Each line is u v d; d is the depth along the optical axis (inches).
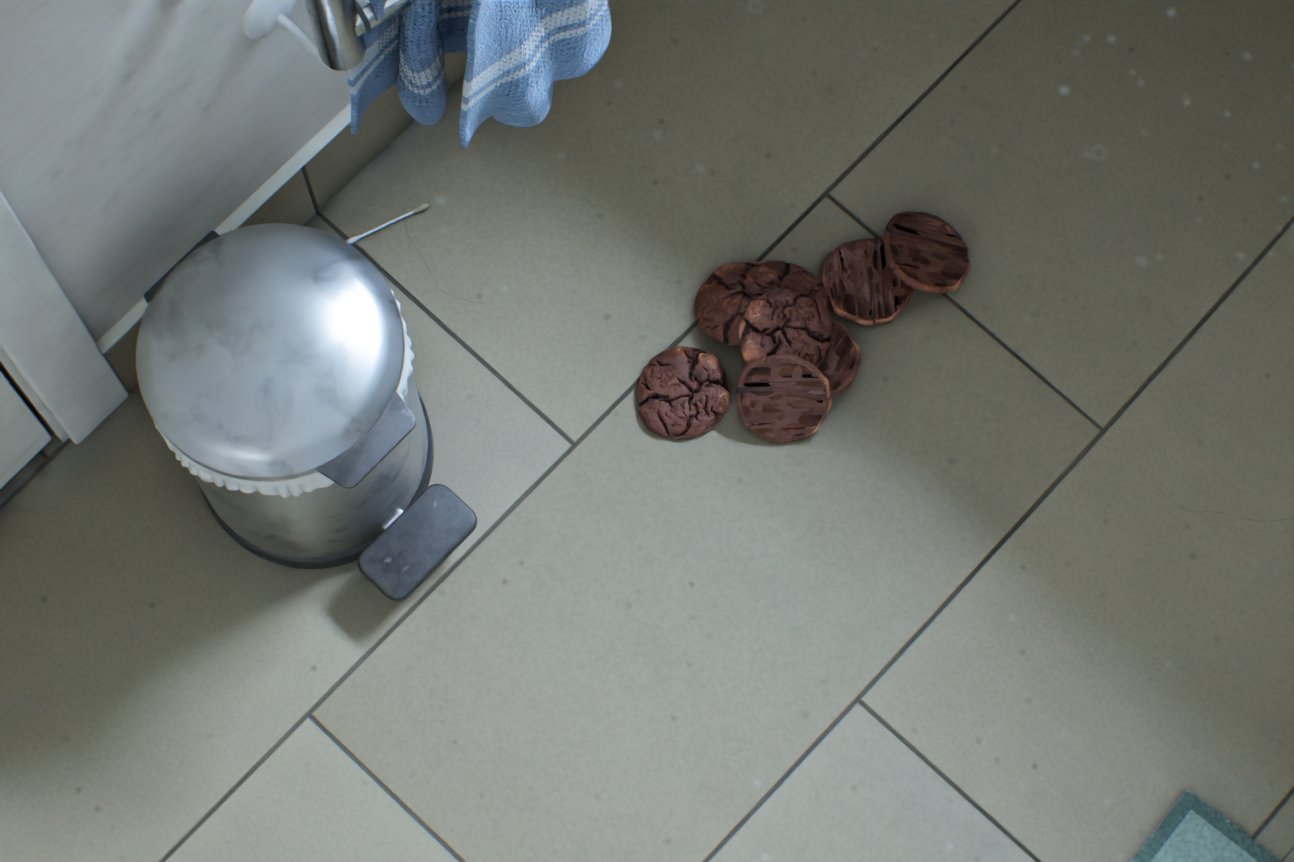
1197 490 74.15
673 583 73.14
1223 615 72.93
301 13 66.53
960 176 77.34
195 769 71.26
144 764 71.29
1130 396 75.10
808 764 71.46
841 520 73.79
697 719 71.86
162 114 64.20
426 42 62.99
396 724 71.74
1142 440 74.64
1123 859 70.62
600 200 76.99
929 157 77.53
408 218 76.75
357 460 63.73
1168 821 70.64
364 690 72.04
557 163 77.37
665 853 70.62
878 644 72.60
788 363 73.01
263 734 71.61
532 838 70.72
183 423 63.35
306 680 72.13
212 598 72.88
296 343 63.36
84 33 57.80
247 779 71.19
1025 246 76.61
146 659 72.28
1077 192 77.21
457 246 76.47
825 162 77.46
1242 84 78.48
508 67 62.89
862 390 75.08
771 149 77.58
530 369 75.22
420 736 71.63
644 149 77.54
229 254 64.60
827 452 74.45
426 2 60.90
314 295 63.92
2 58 55.55
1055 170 77.44
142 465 74.16
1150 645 72.63
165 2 59.94
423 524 71.85
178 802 70.95
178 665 72.23
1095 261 76.47
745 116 77.93
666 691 72.12
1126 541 73.63
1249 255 76.60
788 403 73.67
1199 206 77.10
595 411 74.81
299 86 69.85
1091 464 74.39
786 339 73.99
